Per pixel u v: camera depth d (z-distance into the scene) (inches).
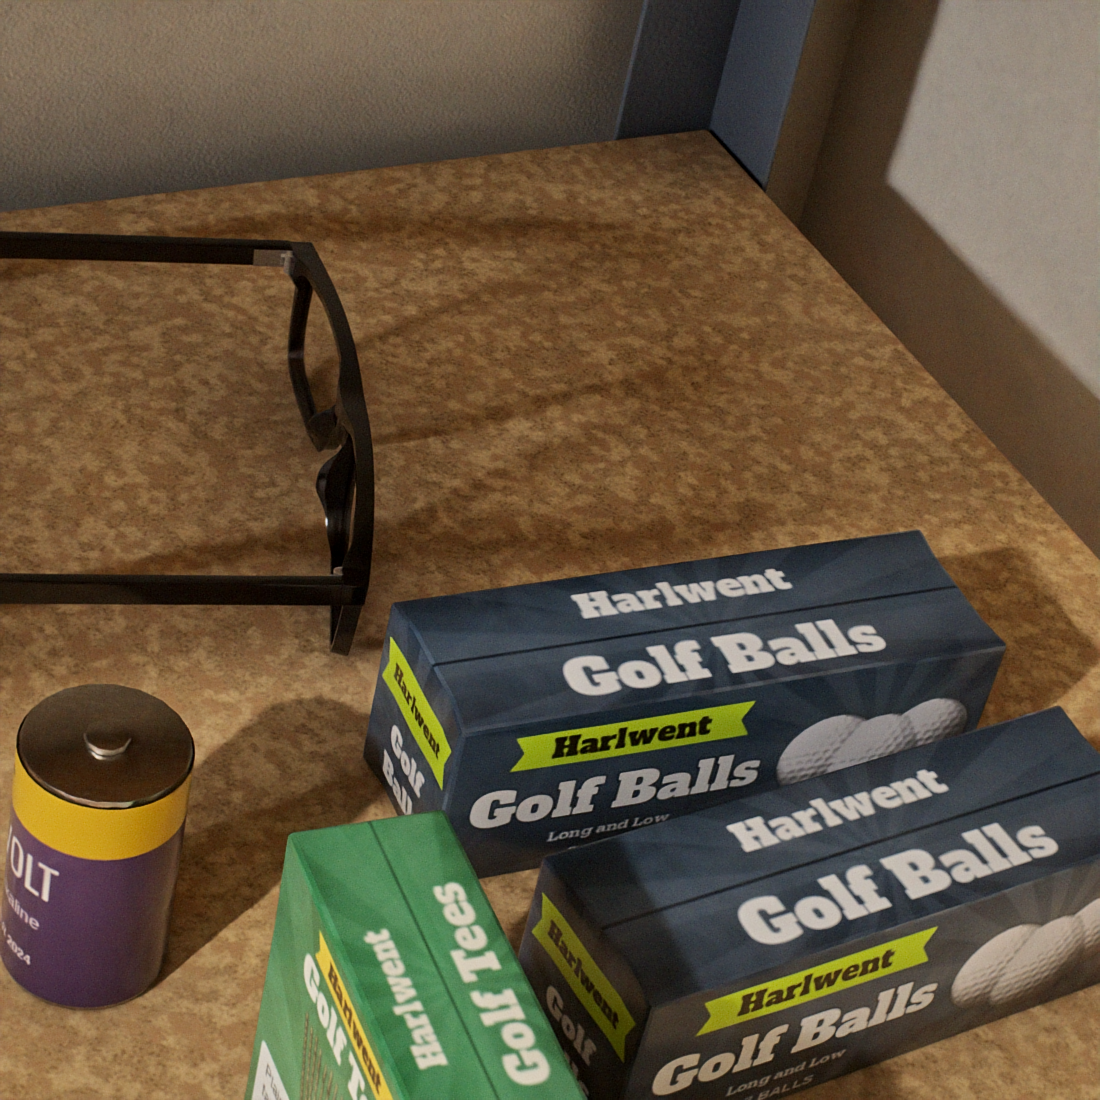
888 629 25.23
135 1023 22.67
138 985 22.73
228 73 32.40
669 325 31.66
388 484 28.57
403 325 30.75
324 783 25.14
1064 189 33.24
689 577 25.30
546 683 23.87
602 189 33.61
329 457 28.74
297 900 19.56
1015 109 33.80
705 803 25.03
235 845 24.37
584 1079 22.46
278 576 25.14
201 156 32.97
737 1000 21.85
